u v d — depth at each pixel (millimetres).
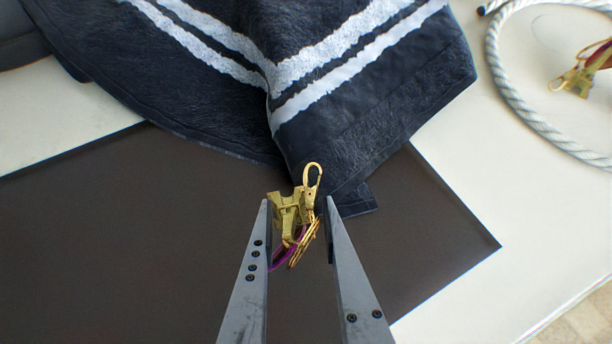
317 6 311
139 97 300
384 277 265
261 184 289
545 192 308
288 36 292
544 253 284
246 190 285
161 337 236
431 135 324
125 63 302
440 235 283
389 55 322
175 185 282
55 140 291
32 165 279
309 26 305
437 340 250
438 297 262
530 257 282
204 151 297
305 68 290
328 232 192
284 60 285
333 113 289
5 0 328
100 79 296
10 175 275
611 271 283
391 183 299
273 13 299
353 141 291
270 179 291
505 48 380
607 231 297
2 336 229
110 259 254
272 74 290
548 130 325
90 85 316
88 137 294
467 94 348
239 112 311
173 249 261
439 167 310
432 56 326
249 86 319
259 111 314
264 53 293
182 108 307
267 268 193
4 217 261
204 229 269
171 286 250
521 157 322
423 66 325
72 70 300
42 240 256
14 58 308
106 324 236
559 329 1141
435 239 281
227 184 286
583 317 1164
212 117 307
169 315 242
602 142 337
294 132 277
